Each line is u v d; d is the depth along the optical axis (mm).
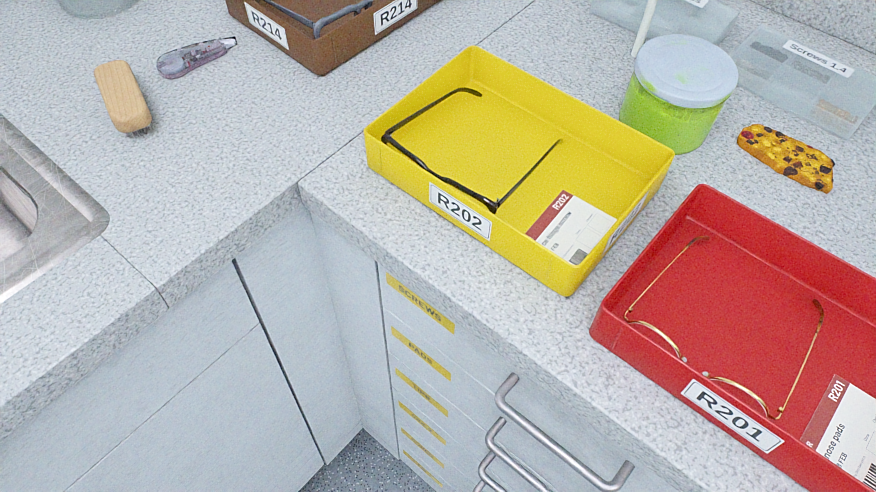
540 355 519
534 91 651
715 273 561
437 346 708
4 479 566
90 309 537
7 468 562
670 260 568
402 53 734
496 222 540
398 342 791
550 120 663
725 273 561
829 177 625
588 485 670
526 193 610
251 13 721
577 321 538
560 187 615
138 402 657
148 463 737
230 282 666
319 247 764
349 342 946
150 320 568
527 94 660
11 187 649
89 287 549
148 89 692
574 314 542
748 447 474
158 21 760
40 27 750
